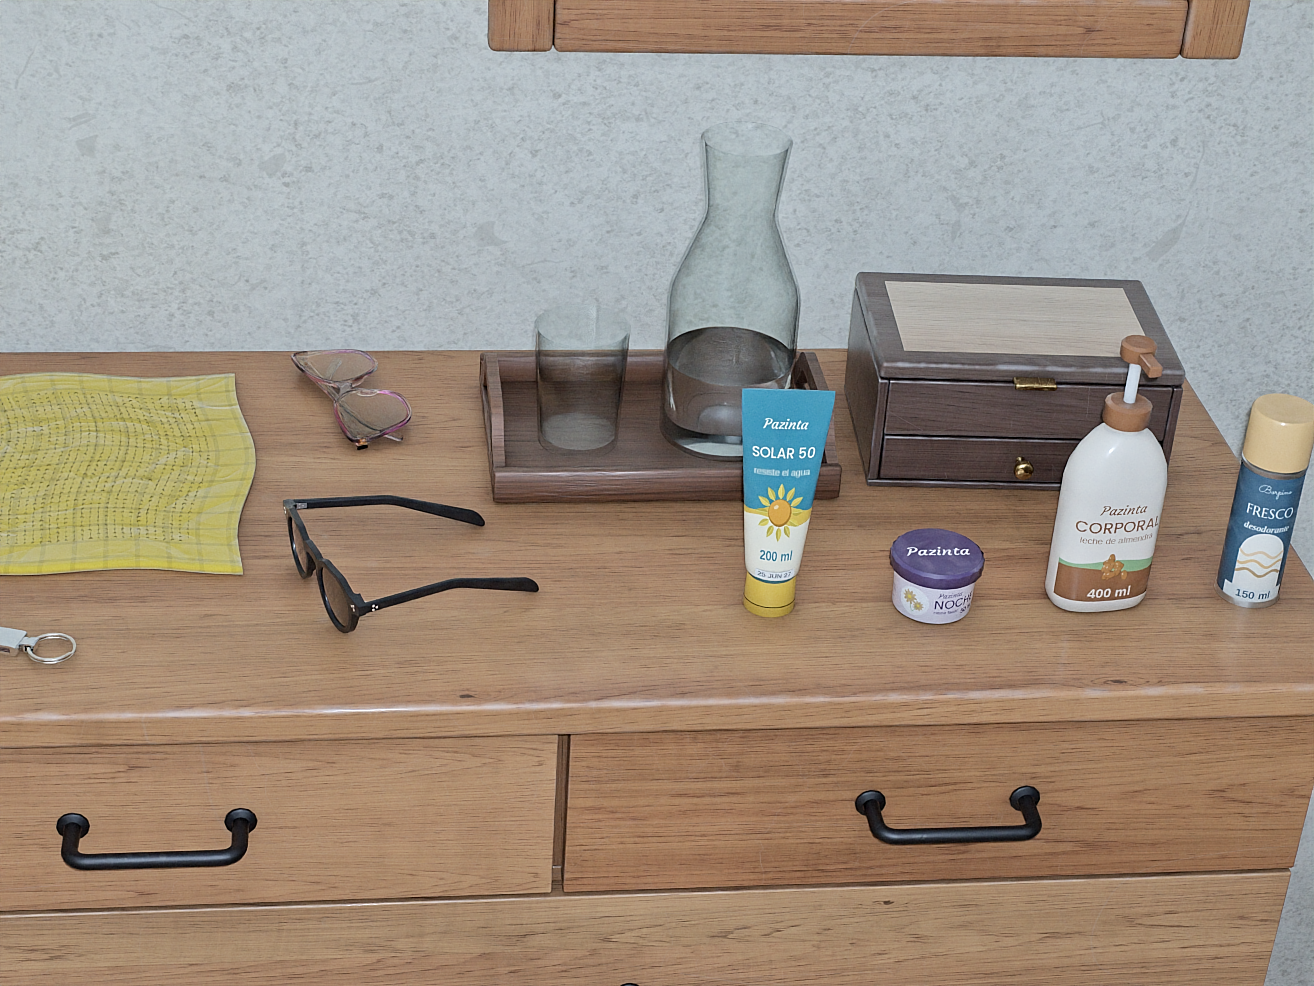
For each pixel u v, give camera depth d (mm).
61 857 1613
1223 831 1721
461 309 1982
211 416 1854
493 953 1702
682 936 1714
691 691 1591
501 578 1656
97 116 1860
